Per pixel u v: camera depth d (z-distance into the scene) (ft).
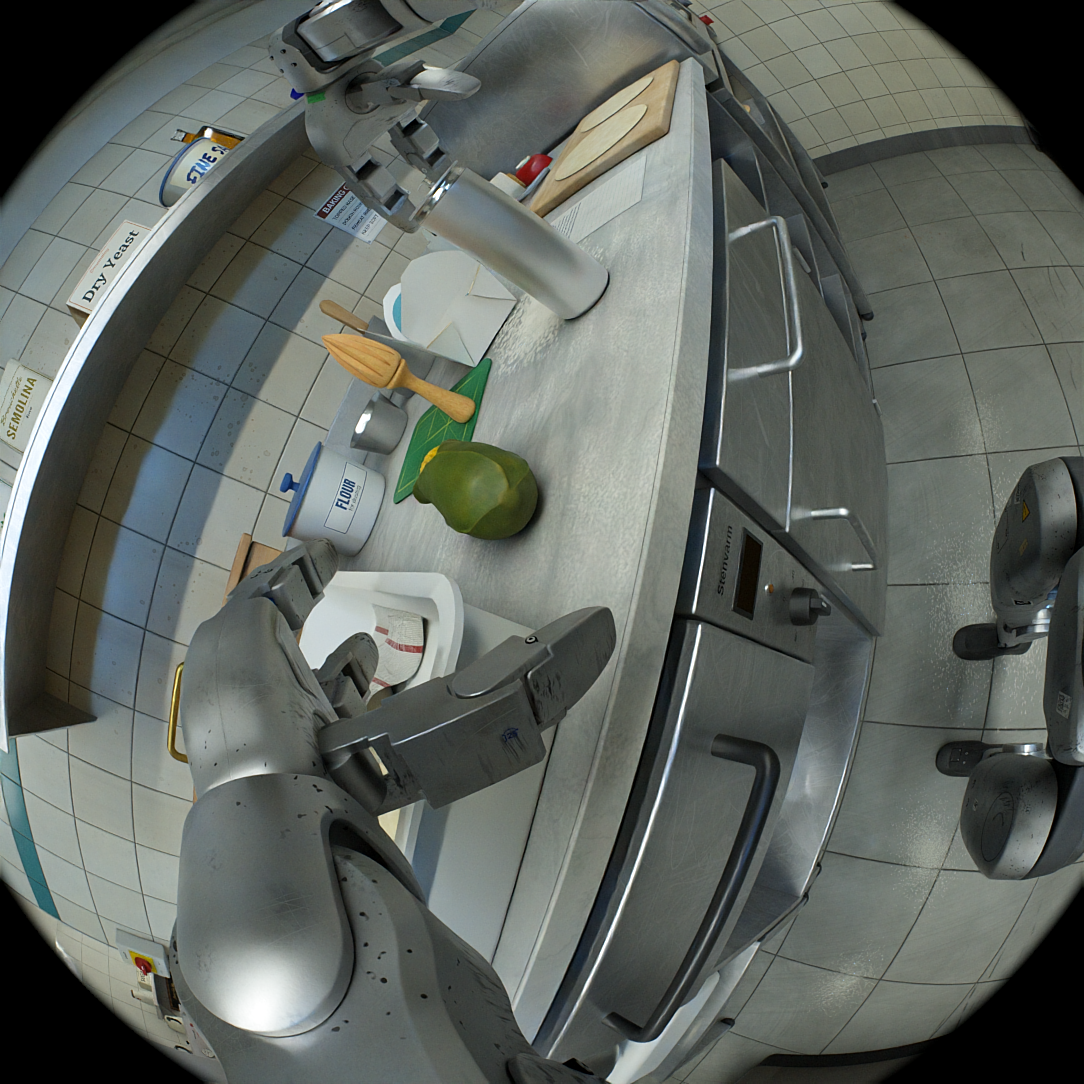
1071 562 0.402
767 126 2.746
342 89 0.522
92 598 1.550
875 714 2.380
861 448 1.914
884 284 3.100
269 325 2.251
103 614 1.592
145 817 1.526
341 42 0.337
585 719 0.659
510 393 1.275
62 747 1.227
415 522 1.502
